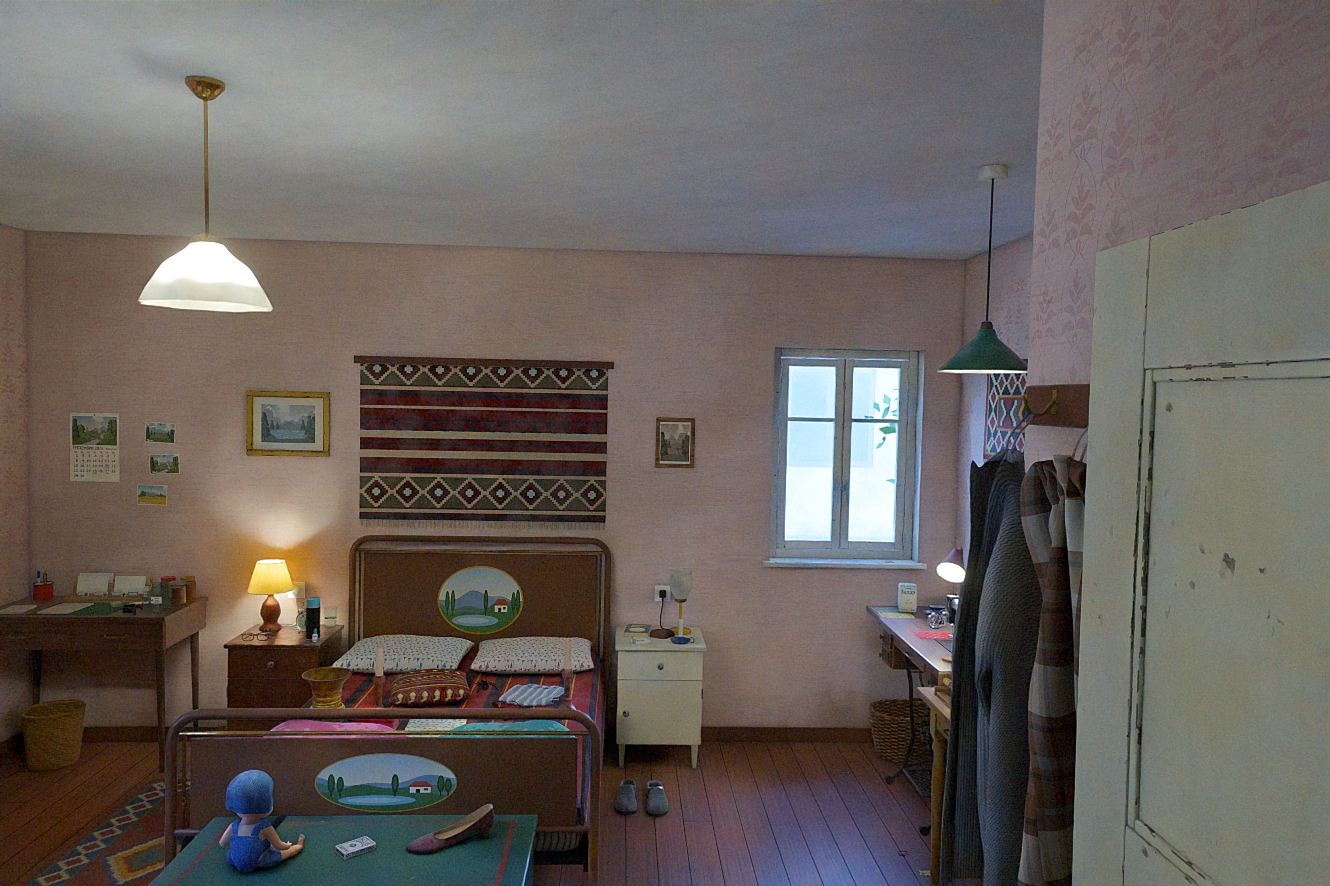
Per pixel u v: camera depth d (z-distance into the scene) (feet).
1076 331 5.087
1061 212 5.295
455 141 9.465
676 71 7.293
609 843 12.865
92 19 6.608
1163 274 3.137
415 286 16.140
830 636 16.755
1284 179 3.530
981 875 5.291
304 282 16.054
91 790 14.327
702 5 6.069
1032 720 4.544
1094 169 4.938
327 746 9.855
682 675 15.303
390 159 10.269
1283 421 2.594
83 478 16.041
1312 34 3.416
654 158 9.945
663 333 16.368
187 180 11.610
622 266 16.281
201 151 10.164
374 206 12.900
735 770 15.455
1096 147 4.923
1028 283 13.947
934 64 7.045
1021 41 6.582
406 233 15.029
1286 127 3.529
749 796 14.466
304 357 16.113
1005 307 14.764
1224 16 3.912
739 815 13.806
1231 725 2.791
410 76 7.562
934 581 16.793
